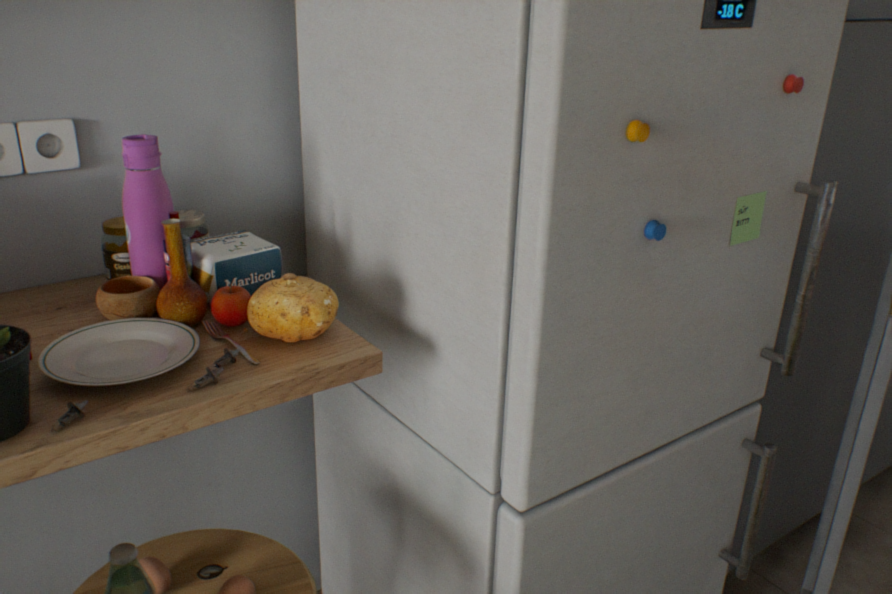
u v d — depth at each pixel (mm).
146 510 1539
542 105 884
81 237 1295
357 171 1263
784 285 1322
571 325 1017
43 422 892
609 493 1209
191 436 1544
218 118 1366
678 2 936
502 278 1011
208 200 1404
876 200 1661
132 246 1177
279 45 1388
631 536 1294
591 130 919
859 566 2027
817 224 1215
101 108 1248
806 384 1757
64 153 1226
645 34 920
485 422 1113
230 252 1203
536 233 938
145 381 988
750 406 1414
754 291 1269
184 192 1373
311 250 1469
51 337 1098
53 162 1220
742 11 1010
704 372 1259
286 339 1089
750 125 1108
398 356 1280
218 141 1380
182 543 1098
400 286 1227
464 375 1131
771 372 1635
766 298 1300
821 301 1664
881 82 1507
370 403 1401
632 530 1290
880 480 2386
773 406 1694
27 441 856
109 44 1224
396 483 1383
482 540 1186
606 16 873
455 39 987
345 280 1380
